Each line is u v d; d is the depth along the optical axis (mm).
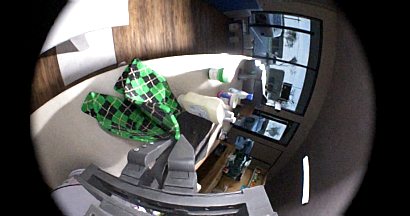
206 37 1519
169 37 1011
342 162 426
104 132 151
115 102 153
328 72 1040
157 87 205
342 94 687
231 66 565
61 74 248
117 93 162
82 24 69
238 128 3471
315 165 1071
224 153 1803
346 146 445
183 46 1231
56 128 56
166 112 98
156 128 192
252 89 817
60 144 61
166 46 1034
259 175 1763
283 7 1034
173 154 72
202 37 1446
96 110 115
